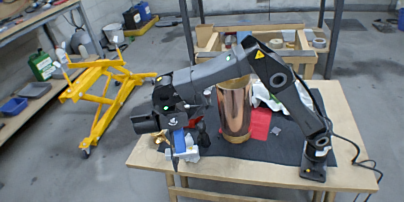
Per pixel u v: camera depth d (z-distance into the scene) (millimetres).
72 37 2599
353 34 2624
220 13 3823
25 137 1839
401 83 1757
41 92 1841
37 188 1383
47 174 1476
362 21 2927
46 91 1898
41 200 1304
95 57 2397
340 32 2710
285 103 529
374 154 1268
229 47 2070
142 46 3157
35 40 2274
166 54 2826
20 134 1882
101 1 3268
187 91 492
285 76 470
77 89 1436
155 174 1387
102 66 1667
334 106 869
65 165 1529
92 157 1565
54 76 2090
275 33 2220
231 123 727
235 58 457
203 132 752
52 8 1786
